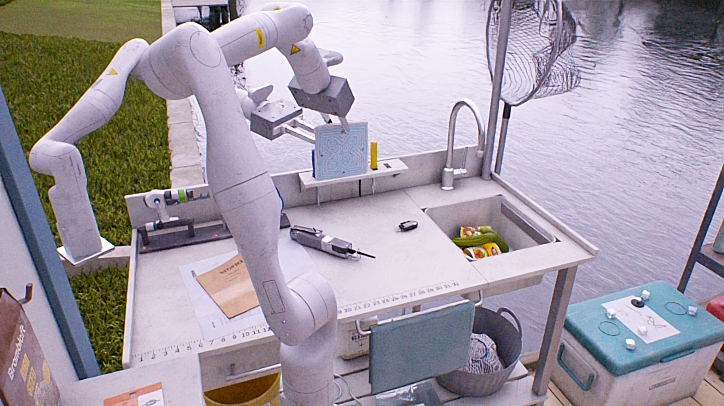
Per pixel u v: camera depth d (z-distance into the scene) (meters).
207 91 0.719
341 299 1.306
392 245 1.525
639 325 1.976
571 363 2.044
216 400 1.667
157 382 0.678
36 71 6.249
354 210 1.711
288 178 1.671
